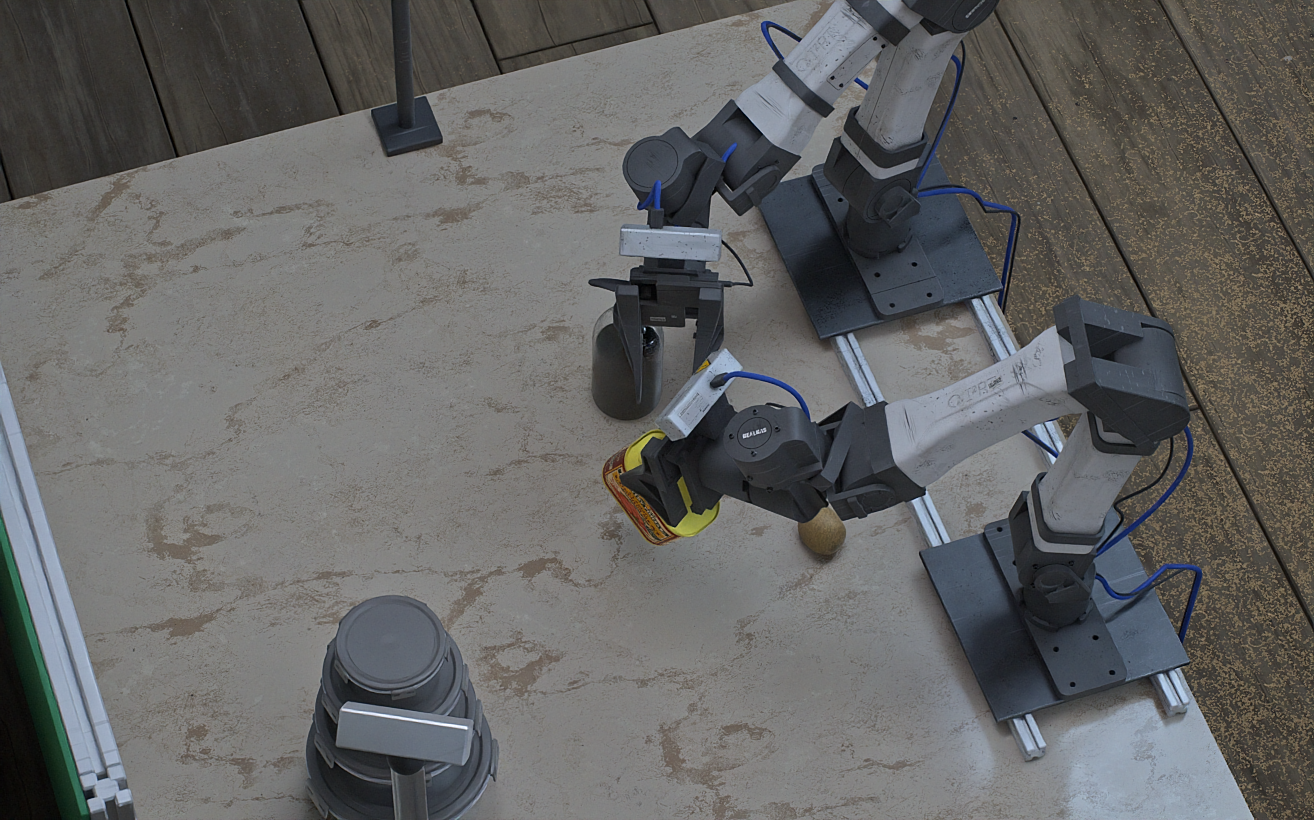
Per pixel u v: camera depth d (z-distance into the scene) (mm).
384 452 3429
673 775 3234
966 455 3040
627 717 3268
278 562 3355
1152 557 4229
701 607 3337
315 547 3366
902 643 3319
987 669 3274
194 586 3338
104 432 3436
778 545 3378
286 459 3422
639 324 3226
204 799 3209
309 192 3608
